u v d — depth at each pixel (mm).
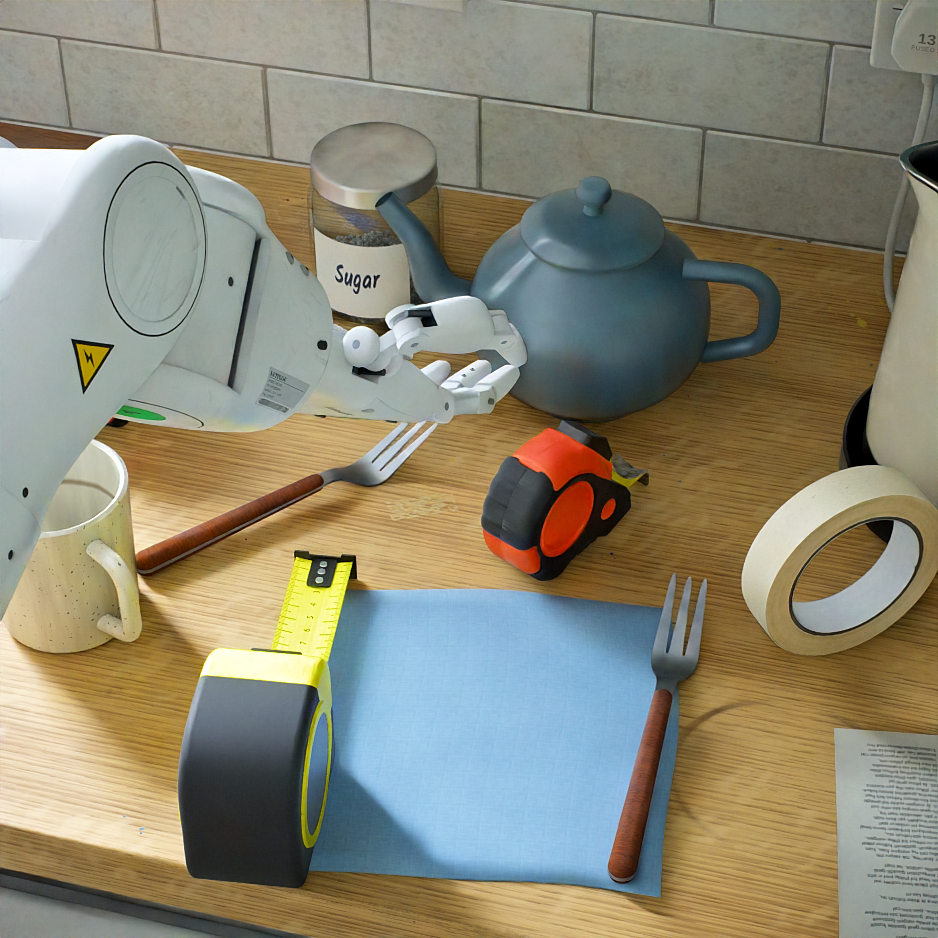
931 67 1326
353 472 1320
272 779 1045
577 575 1258
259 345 928
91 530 1159
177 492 1313
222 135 1574
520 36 1457
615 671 1201
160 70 1552
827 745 1162
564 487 1215
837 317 1435
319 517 1296
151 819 1128
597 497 1250
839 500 1143
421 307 992
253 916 1116
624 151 1493
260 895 1103
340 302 1414
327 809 1130
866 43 1393
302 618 1215
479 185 1544
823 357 1405
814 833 1118
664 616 1214
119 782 1146
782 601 1164
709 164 1482
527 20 1448
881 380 1266
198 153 1584
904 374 1234
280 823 1053
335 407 1017
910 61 1327
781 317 1436
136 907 1174
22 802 1137
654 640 1218
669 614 1214
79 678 1201
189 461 1334
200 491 1314
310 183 1554
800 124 1443
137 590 1230
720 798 1135
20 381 793
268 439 1349
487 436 1349
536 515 1206
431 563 1266
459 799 1135
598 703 1184
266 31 1508
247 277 920
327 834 1118
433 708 1182
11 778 1149
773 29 1405
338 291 1409
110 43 1551
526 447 1220
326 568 1243
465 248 1495
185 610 1239
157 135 1590
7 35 1568
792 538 1144
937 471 1235
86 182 806
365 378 1008
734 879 1096
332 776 1147
